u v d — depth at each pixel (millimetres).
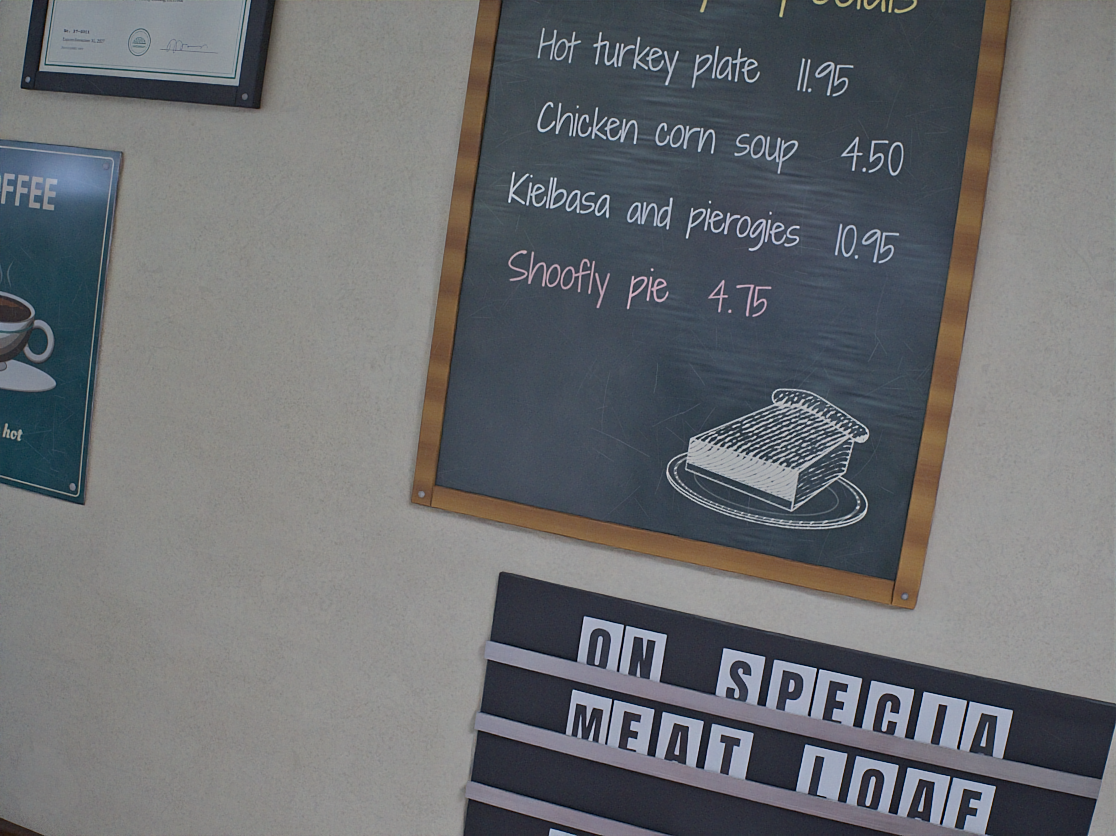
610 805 1431
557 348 1410
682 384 1370
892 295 1294
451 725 1496
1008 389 1276
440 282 1443
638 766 1408
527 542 1450
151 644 1622
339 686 1539
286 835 1579
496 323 1430
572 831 1448
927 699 1308
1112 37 1216
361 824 1544
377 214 1480
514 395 1430
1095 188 1234
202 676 1600
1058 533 1269
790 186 1319
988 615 1297
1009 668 1293
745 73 1324
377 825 1537
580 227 1392
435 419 1456
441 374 1450
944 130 1265
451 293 1439
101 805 1670
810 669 1345
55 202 1618
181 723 1617
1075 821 1271
